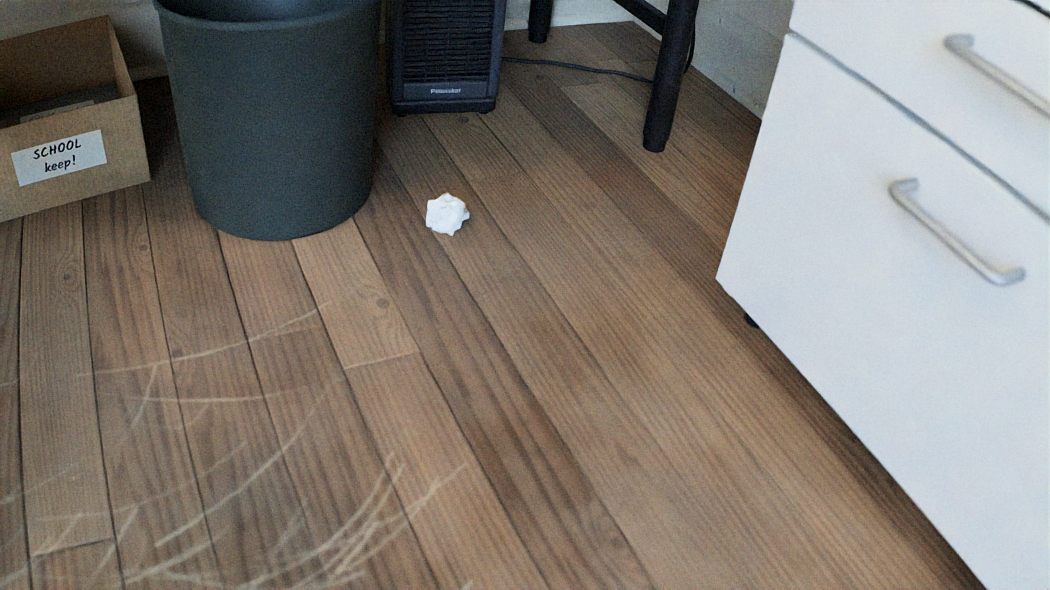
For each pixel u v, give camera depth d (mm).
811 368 798
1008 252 560
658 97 1154
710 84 1423
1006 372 582
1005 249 563
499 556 679
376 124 1192
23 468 671
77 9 1147
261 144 866
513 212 1057
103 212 971
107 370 777
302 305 885
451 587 651
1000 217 561
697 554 698
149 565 623
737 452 792
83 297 852
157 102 1191
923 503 687
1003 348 581
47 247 908
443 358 848
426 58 1157
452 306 910
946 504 661
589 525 712
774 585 679
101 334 813
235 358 814
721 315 948
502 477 742
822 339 775
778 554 704
